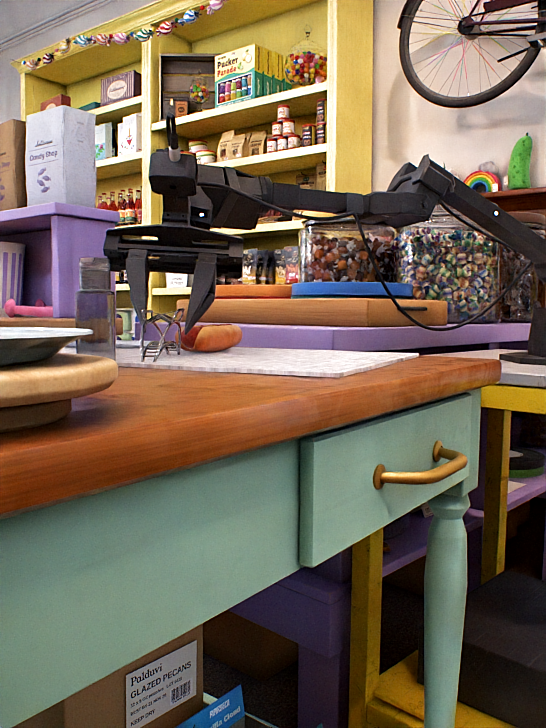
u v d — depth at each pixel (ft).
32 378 0.864
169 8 11.798
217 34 12.685
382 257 4.744
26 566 0.931
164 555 1.159
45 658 0.965
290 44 11.705
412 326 3.545
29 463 0.828
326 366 1.917
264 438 1.237
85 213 3.473
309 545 1.487
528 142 9.230
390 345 3.370
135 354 2.375
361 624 3.242
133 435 0.972
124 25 12.537
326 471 1.509
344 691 3.450
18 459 0.816
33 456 0.834
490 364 2.314
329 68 9.938
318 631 3.314
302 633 3.394
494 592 3.699
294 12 11.608
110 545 1.057
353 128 10.374
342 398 1.465
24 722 2.711
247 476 1.343
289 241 12.004
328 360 2.157
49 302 4.045
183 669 2.996
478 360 2.362
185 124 12.186
